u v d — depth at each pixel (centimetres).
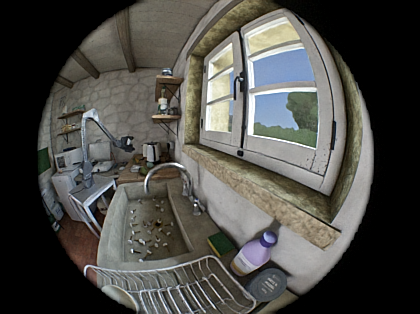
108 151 108.2
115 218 32.9
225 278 15.8
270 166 29.4
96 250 33.5
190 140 74.1
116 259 15.5
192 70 58.2
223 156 45.1
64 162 39.7
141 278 11.1
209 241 29.1
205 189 48.7
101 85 74.1
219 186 37.6
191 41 51.9
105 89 81.6
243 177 25.7
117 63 64.7
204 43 39.4
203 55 53.9
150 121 138.4
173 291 10.0
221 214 38.2
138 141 137.4
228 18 15.6
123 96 103.7
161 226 47.7
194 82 62.2
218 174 36.1
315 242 6.2
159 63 101.4
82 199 26.4
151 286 9.6
